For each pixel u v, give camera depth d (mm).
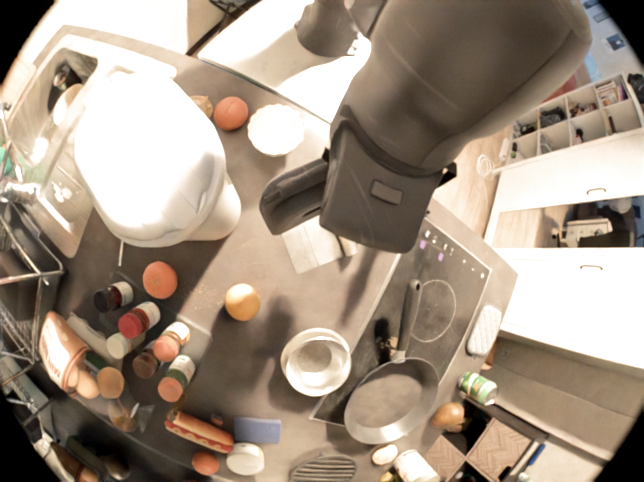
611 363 451
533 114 1654
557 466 489
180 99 152
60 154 311
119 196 135
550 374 965
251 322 422
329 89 492
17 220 254
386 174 143
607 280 583
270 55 459
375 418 469
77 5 231
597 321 564
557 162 1099
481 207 1711
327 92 491
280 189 171
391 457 465
